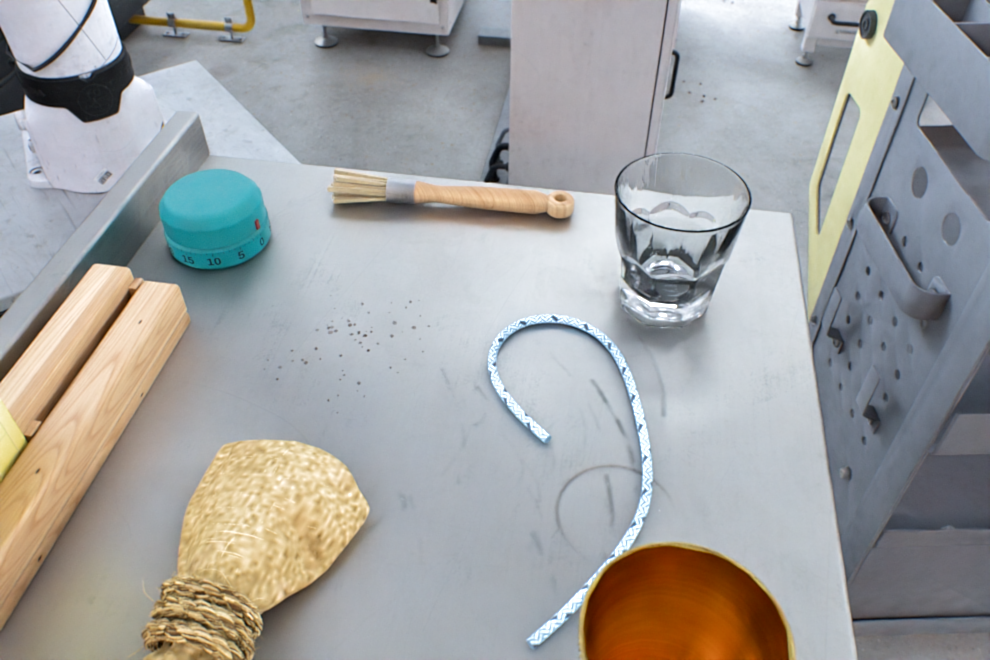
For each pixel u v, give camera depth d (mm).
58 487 440
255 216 598
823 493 471
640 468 482
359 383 526
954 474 1142
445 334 559
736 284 597
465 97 2565
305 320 567
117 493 467
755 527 455
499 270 606
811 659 403
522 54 1710
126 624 413
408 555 441
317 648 405
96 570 433
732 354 548
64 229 949
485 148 2362
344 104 2529
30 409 457
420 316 571
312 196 668
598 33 1654
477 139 2396
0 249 923
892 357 997
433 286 593
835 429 1158
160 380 527
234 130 1102
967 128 740
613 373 535
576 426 504
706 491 471
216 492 441
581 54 1690
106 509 460
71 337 492
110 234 581
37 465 439
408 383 527
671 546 320
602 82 1724
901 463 974
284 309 575
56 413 464
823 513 462
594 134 1810
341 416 508
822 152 1175
